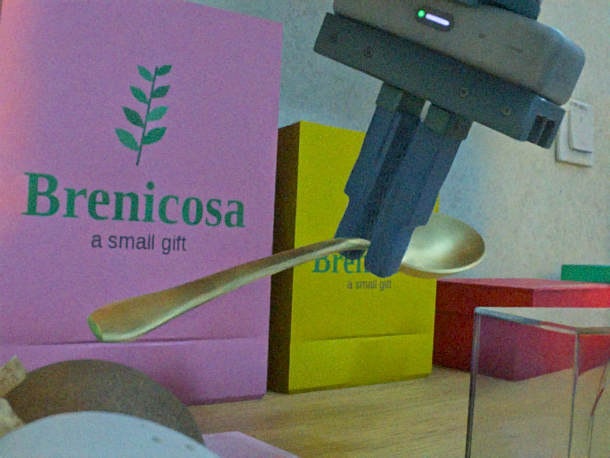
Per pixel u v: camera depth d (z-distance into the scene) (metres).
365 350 0.532
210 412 0.427
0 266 0.368
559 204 0.948
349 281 0.521
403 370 0.556
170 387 0.430
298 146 0.492
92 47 0.398
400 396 0.499
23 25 0.373
